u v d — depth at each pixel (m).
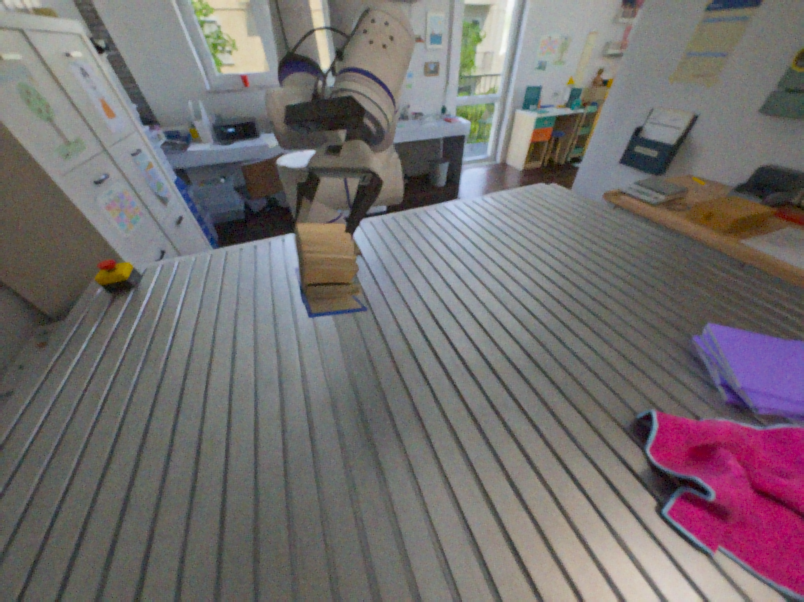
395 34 0.398
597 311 0.719
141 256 1.470
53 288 1.301
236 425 0.520
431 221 1.102
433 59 3.265
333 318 0.736
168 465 0.473
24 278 1.237
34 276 1.245
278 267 0.892
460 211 1.162
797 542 0.376
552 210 1.151
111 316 0.742
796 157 1.150
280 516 0.418
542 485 0.440
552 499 0.436
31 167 1.026
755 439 0.479
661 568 0.368
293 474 0.458
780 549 0.376
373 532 0.402
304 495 0.436
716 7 1.251
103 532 0.408
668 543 0.386
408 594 0.356
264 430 0.512
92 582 0.370
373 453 0.490
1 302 1.219
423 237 1.024
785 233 1.013
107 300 0.790
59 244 1.202
